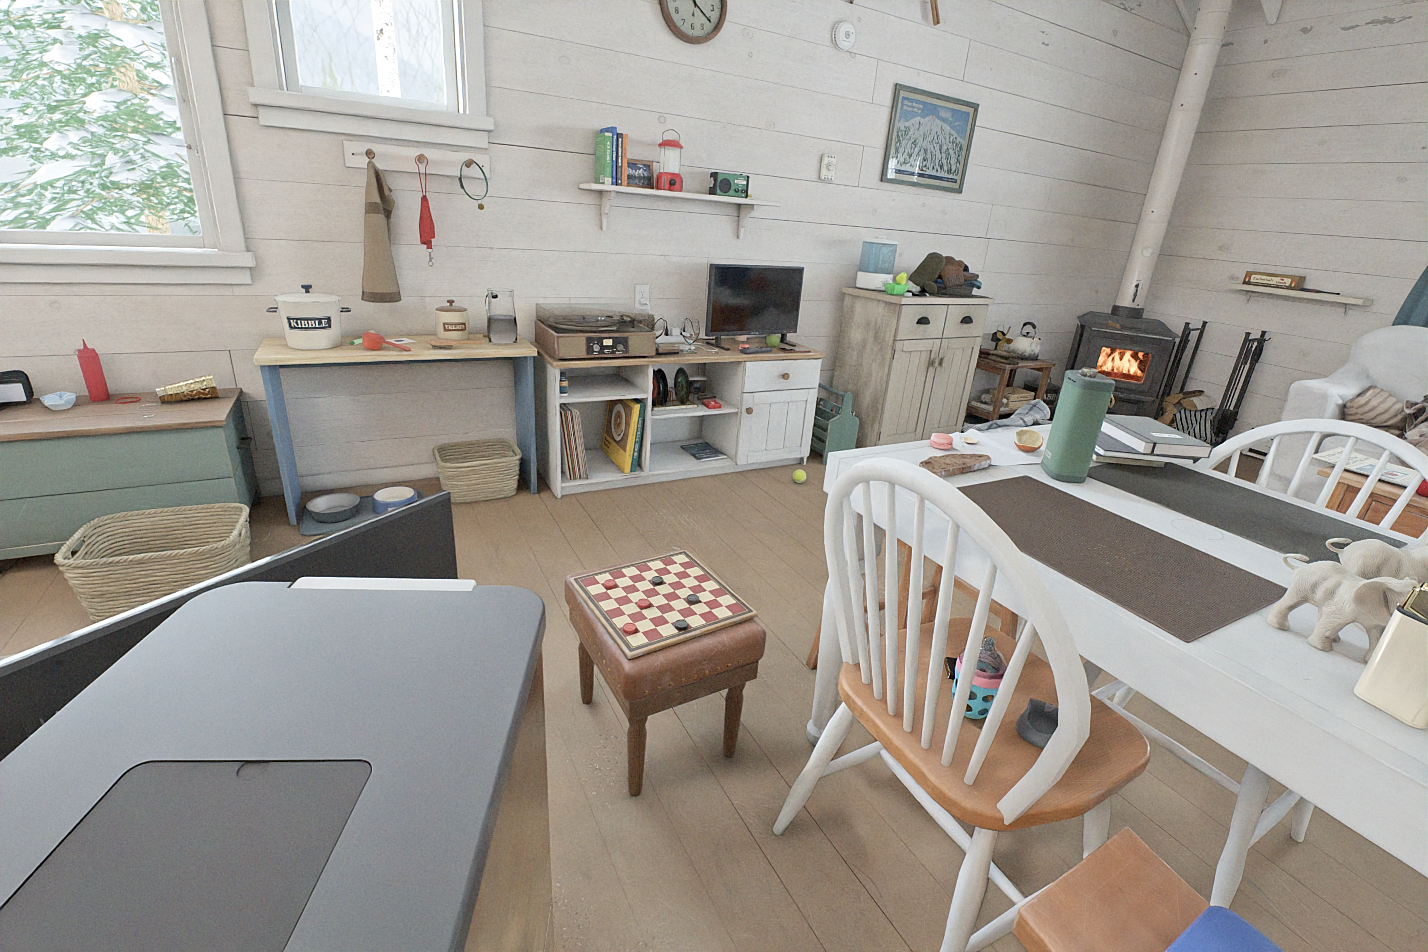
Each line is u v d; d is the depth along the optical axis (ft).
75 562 5.359
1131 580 2.894
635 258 9.576
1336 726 2.067
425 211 7.844
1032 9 11.403
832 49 9.864
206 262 7.053
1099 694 4.989
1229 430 13.937
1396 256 11.273
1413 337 10.356
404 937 1.029
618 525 8.334
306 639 1.696
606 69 8.454
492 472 8.555
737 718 4.718
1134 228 15.090
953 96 11.262
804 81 9.836
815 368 10.232
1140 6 12.637
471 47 7.606
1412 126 10.876
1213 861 4.312
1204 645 2.457
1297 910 4.007
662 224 9.584
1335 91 11.714
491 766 1.363
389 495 8.423
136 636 2.852
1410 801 1.881
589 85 8.427
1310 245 12.336
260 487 8.236
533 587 6.840
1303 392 10.142
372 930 1.035
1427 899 4.122
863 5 9.847
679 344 9.742
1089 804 2.952
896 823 4.440
